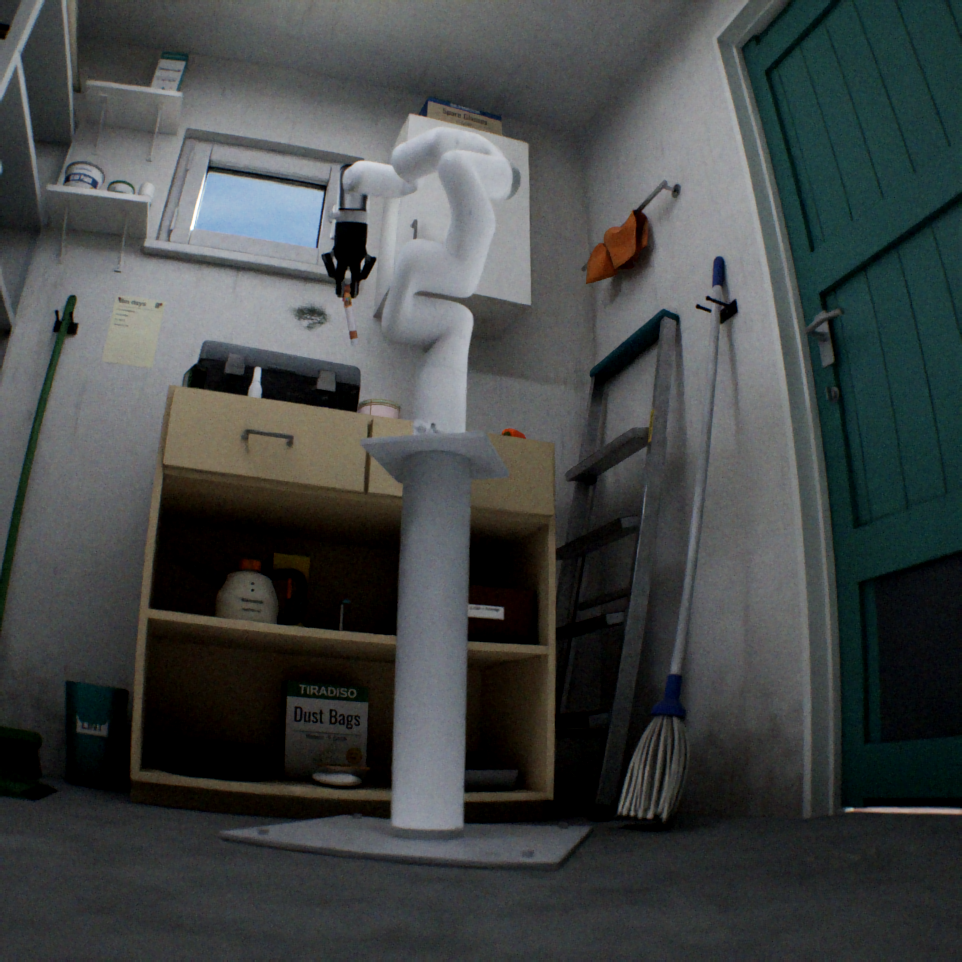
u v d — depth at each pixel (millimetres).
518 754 1873
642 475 2252
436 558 1384
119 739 1655
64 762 1724
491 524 1927
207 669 1925
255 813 1524
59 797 1304
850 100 1666
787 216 1864
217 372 1852
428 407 1491
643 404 2297
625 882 882
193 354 2165
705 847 1145
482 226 1470
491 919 691
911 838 988
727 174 1996
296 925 620
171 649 1907
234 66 2504
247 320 2251
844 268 1655
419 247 1481
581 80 2630
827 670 1517
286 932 591
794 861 924
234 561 2034
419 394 1514
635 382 2355
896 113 1520
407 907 737
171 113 2244
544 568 1895
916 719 1310
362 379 2321
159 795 1465
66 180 2022
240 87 2485
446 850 1106
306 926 620
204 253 2221
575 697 2253
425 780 1261
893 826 1132
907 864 804
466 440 1397
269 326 2269
